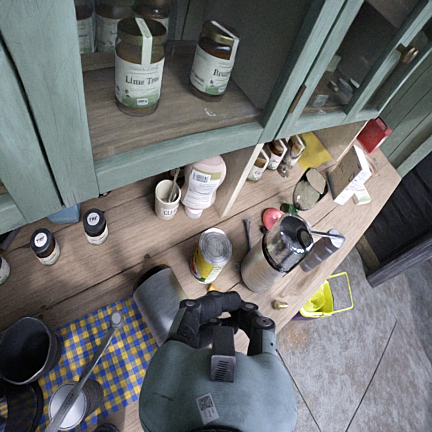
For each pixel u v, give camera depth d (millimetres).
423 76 1061
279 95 326
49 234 411
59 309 408
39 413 306
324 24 246
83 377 256
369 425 1264
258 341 194
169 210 551
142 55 238
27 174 173
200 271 503
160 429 109
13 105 129
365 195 940
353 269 1923
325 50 291
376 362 1525
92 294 447
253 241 644
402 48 408
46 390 332
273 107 343
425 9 361
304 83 334
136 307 465
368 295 1837
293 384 1281
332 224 794
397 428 1310
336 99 627
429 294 2188
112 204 561
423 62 1044
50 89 139
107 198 564
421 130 1145
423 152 1144
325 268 683
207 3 429
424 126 1126
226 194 591
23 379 281
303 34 257
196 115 348
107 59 335
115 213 552
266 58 361
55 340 319
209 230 497
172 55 405
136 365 410
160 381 127
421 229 1485
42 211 215
